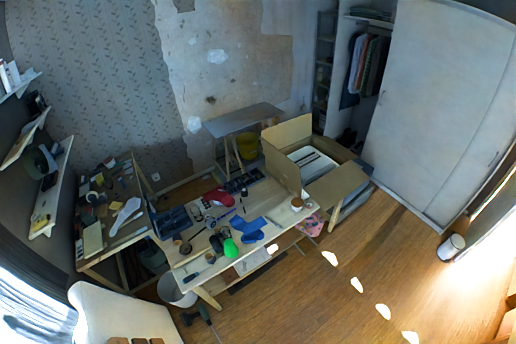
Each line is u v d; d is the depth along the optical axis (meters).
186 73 1.760
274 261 1.690
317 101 2.974
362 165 2.006
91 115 1.403
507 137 1.037
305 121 1.545
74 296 0.719
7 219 0.515
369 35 1.911
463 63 1.085
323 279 1.686
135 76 1.480
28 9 0.504
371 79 1.946
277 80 2.457
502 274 1.455
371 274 1.689
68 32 0.890
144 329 1.003
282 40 2.130
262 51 2.085
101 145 1.608
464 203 1.578
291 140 1.550
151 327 1.080
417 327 1.308
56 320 0.495
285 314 1.490
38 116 0.925
